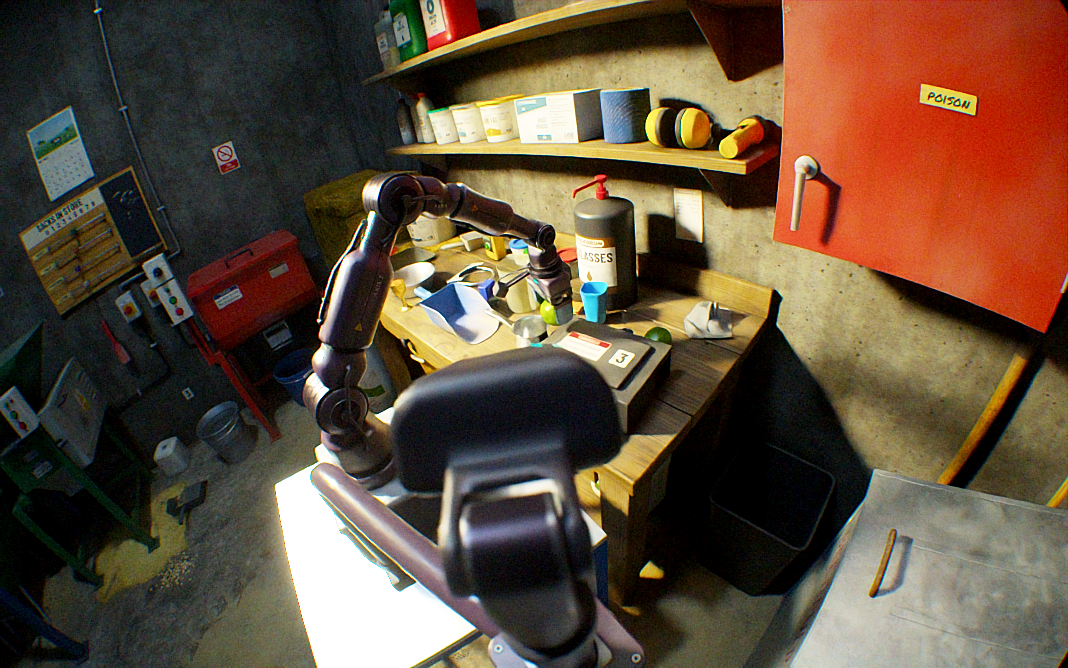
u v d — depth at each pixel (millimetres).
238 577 1384
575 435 105
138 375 1823
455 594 80
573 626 100
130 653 996
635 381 734
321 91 2080
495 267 1426
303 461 1941
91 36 1038
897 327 695
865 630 401
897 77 355
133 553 1452
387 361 1871
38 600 1069
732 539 1019
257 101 1850
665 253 1117
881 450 834
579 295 1176
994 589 309
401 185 492
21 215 1086
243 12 1570
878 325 731
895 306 682
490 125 1116
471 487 96
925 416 703
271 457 1990
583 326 887
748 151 687
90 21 993
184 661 1026
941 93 317
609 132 851
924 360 667
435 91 1499
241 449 1964
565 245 1384
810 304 849
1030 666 171
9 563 889
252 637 1158
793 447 1071
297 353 2373
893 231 465
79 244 1381
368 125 2096
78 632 999
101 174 1376
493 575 76
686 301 1063
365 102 1987
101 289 1551
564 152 918
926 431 711
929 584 395
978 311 530
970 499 457
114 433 1687
